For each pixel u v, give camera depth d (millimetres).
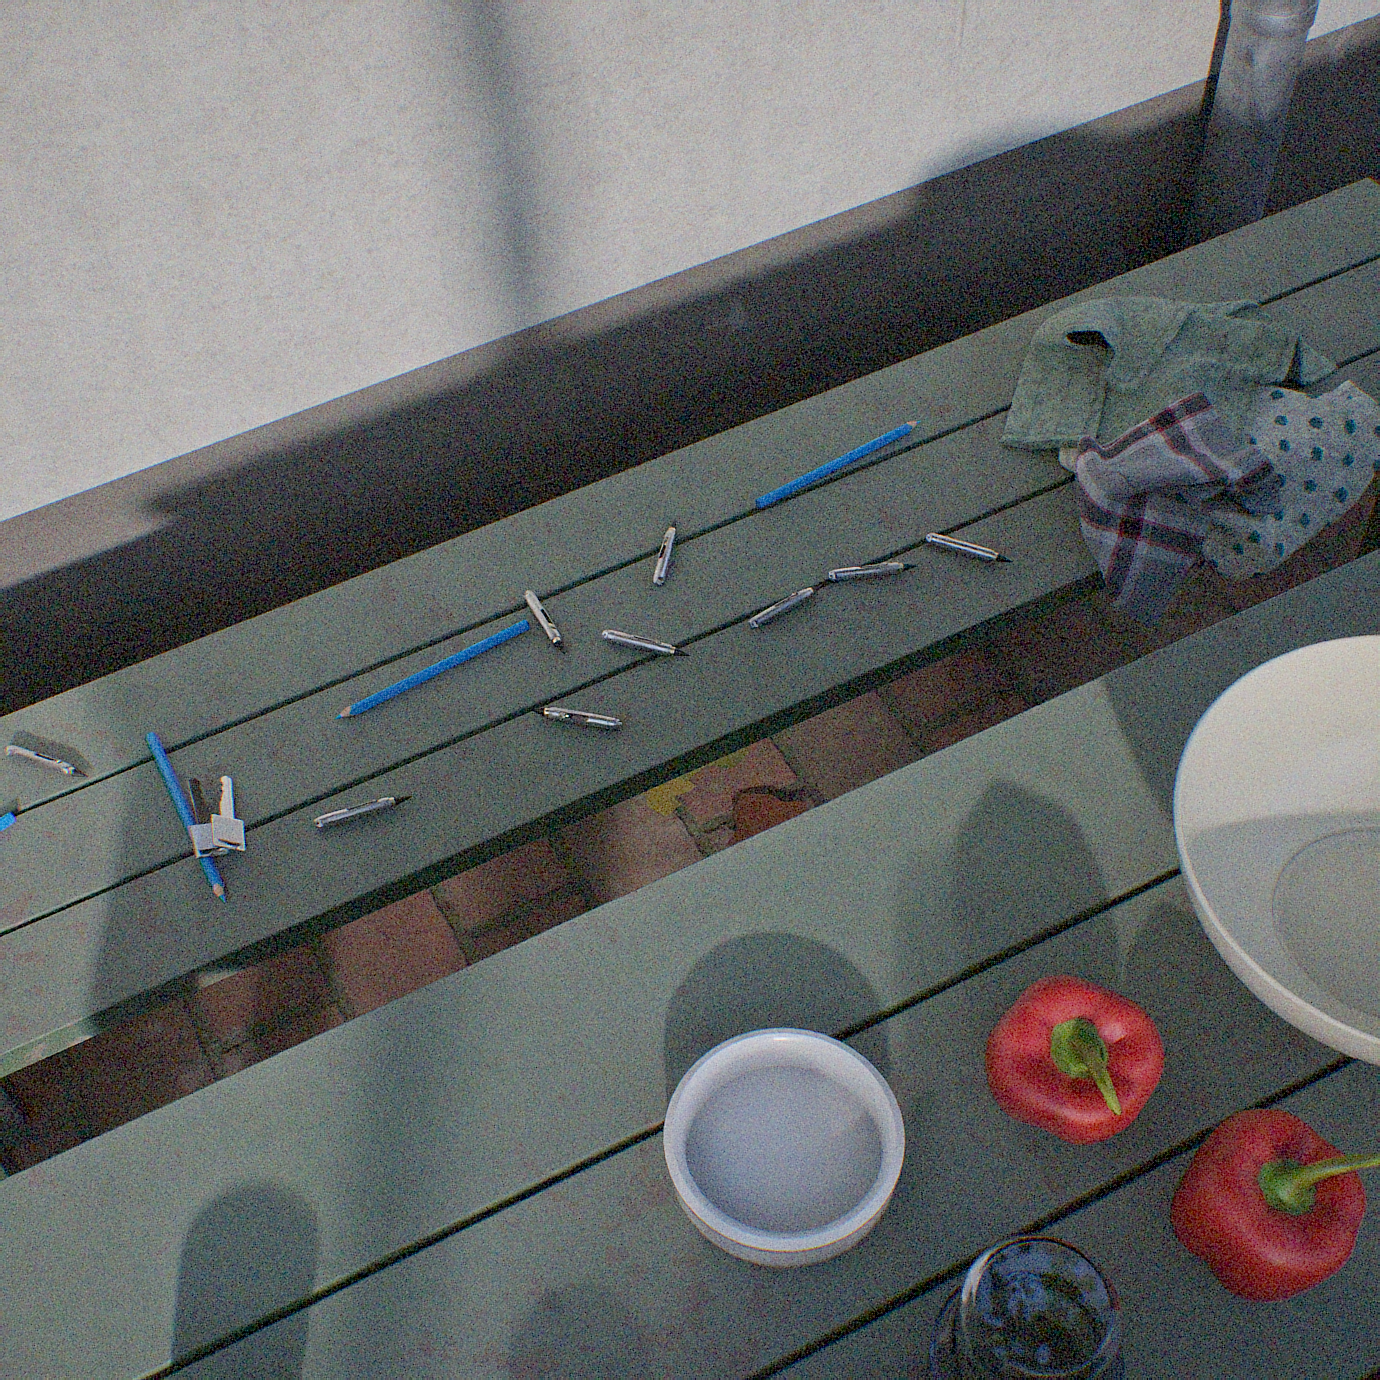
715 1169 948
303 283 1702
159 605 1894
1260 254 1833
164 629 1920
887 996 1015
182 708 1543
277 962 1905
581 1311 918
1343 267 1820
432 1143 972
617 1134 972
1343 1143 957
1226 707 1008
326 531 1930
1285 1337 899
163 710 1542
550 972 1030
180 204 1587
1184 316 1708
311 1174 964
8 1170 1561
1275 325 1766
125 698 1551
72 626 1860
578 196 1779
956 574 1602
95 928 1421
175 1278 934
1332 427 1647
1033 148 2022
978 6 1846
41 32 1429
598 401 1982
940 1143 964
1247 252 1836
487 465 1972
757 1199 938
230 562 1898
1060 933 1036
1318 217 1863
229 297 1675
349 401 1824
